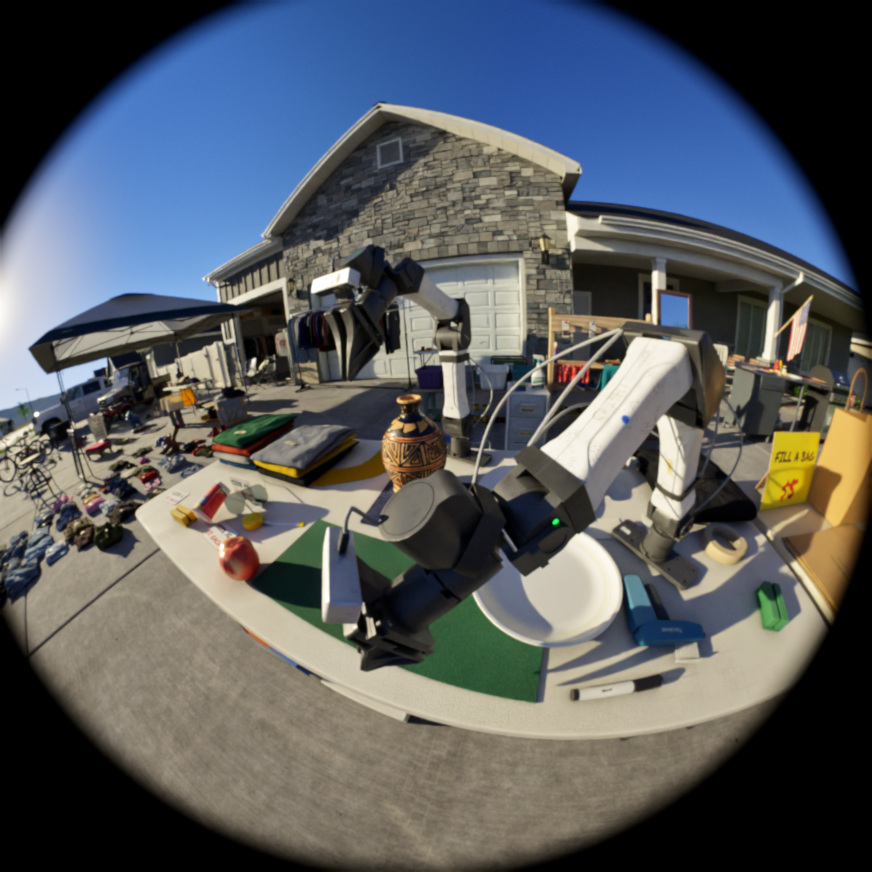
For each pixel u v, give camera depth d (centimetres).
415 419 58.9
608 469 18.6
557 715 17.0
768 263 160.9
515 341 498.1
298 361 554.9
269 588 38.2
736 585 21.2
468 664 26.0
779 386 131.0
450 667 25.9
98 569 85.4
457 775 34.7
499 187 362.6
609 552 39.7
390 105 302.4
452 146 349.5
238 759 30.2
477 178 367.0
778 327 208.4
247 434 83.7
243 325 798.0
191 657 62.2
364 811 22.9
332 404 440.4
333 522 57.2
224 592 35.9
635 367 19.2
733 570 24.1
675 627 20.1
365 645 18.0
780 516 26.6
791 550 17.8
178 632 71.3
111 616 61.7
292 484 73.4
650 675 17.0
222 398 372.2
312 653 27.8
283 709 53.3
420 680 24.6
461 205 398.9
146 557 110.0
